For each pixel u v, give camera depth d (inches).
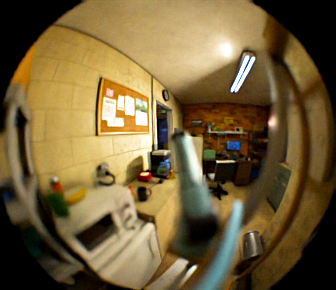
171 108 86.00
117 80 30.36
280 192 34.02
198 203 9.51
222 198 71.95
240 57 24.45
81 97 19.10
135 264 11.49
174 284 11.41
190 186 10.97
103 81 24.00
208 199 10.43
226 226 9.46
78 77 15.74
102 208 12.68
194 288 2.10
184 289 2.67
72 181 18.43
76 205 11.01
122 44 21.73
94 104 24.00
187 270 17.48
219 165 65.74
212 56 30.62
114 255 10.04
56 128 13.81
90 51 14.61
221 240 7.52
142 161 50.90
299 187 3.95
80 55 12.31
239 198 65.95
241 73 35.75
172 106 89.63
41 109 8.36
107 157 31.07
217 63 35.38
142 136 50.13
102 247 9.96
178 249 7.93
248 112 89.93
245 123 94.44
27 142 5.41
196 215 8.56
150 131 56.97
